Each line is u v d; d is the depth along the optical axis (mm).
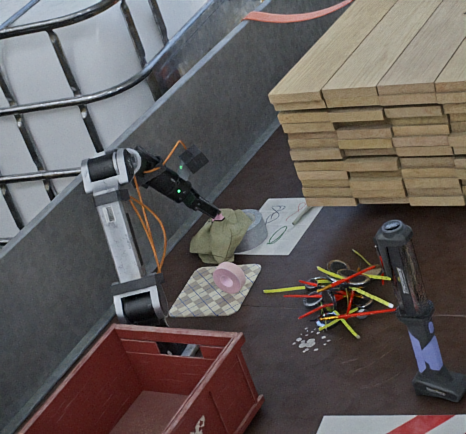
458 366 1969
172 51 3034
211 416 1906
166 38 3052
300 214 2604
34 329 2315
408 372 2000
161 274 2216
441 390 1887
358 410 1953
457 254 2276
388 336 2111
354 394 1994
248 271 2470
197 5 3248
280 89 2371
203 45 3190
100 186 2175
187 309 2412
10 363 2254
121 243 2171
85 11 2757
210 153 2863
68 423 2003
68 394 2003
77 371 2025
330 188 2445
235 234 2513
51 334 2359
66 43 2871
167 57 3008
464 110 2181
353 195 2419
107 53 2870
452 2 2507
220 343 1994
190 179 2789
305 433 1944
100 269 2496
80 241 2439
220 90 2900
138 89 2947
